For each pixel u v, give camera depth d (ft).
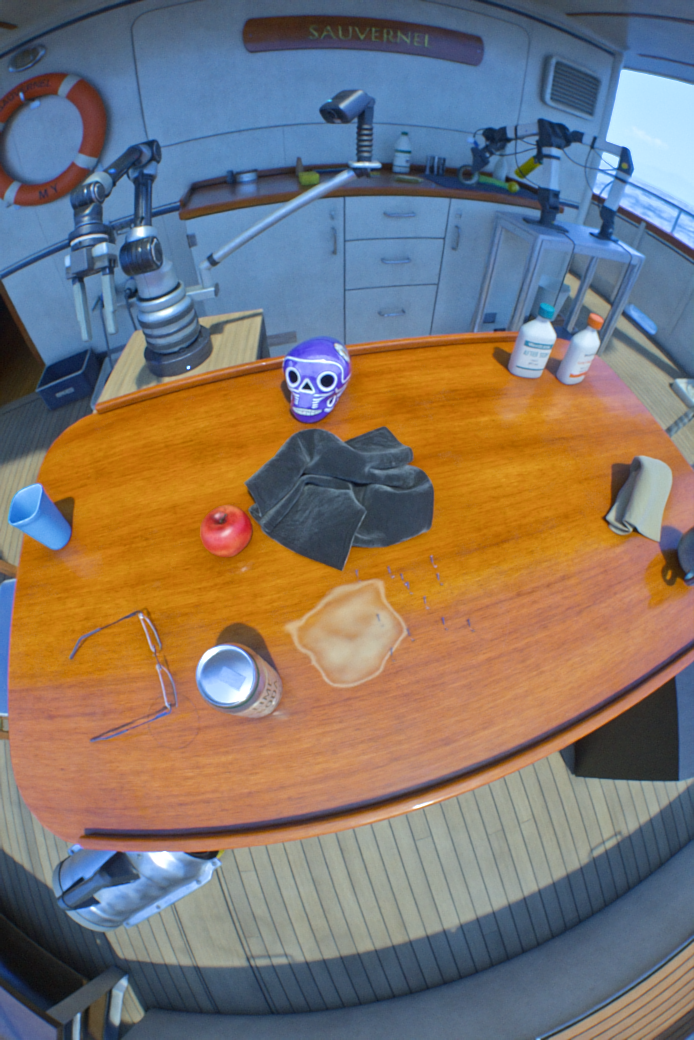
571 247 3.666
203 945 1.928
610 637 1.422
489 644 1.430
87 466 1.895
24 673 1.253
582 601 1.519
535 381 2.331
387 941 2.093
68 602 1.461
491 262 4.575
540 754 1.124
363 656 1.407
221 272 4.258
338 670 1.377
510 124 4.137
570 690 1.311
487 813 2.827
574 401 2.245
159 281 2.118
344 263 4.667
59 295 4.824
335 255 4.504
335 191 3.686
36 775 1.015
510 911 2.196
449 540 1.682
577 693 1.302
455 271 5.091
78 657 1.331
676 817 2.459
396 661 1.398
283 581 1.568
